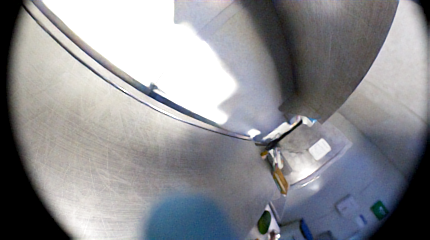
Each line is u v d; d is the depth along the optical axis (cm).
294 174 83.4
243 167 32.7
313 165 74.3
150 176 10.5
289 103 55.0
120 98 15.5
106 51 15.2
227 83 33.7
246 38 26.0
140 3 13.3
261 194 24.3
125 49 17.4
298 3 14.3
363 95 54.5
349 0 5.0
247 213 14.3
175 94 30.0
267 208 27.8
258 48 29.0
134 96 19.2
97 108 9.8
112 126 10.8
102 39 13.3
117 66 18.5
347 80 13.9
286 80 44.0
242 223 11.0
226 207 13.8
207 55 25.9
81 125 6.0
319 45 17.5
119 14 12.5
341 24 8.9
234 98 39.3
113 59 17.1
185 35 21.2
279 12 21.7
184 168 16.9
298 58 29.9
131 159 10.1
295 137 115.1
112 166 6.9
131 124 14.6
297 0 13.9
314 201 60.6
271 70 36.5
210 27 21.5
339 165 70.3
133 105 17.7
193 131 29.2
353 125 83.8
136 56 19.5
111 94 13.9
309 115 42.0
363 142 56.3
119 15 12.6
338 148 62.8
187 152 21.2
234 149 39.2
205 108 37.8
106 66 17.0
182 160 18.2
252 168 36.4
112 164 7.1
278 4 19.5
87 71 10.2
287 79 43.9
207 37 22.8
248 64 31.6
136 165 10.1
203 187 15.7
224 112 42.9
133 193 6.4
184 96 31.5
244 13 21.6
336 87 18.9
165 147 17.6
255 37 26.5
